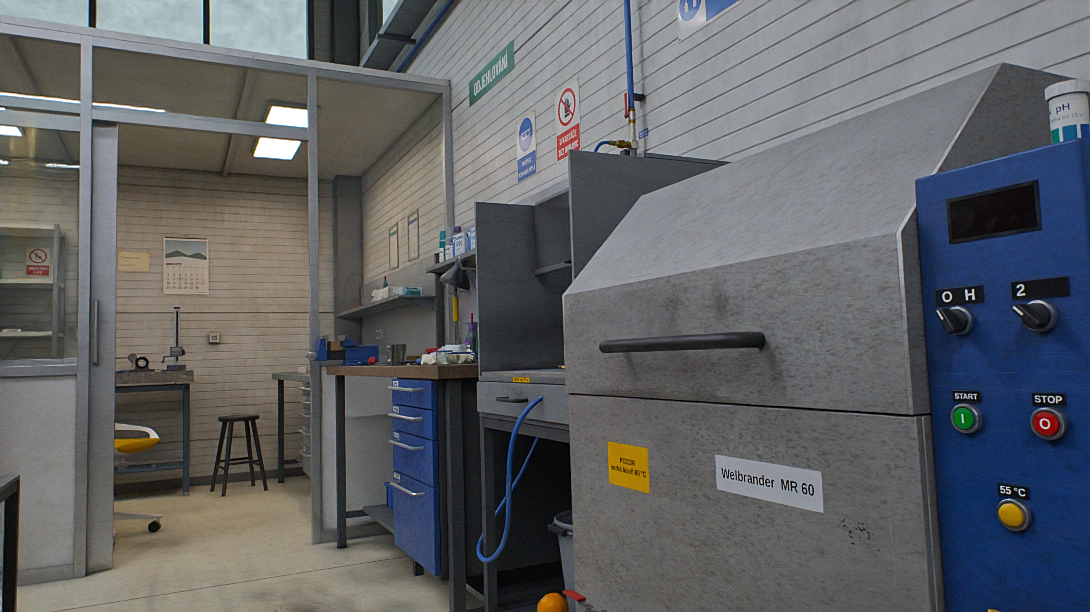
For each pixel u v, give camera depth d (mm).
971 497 764
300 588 3059
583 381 1438
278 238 6233
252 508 4808
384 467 3995
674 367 1176
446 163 4281
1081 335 673
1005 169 734
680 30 2355
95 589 3153
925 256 811
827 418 906
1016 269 724
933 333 802
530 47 3355
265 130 3852
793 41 1927
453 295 4234
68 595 3084
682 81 2347
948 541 786
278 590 3043
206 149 5428
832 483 899
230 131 3776
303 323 6264
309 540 3883
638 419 1274
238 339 6030
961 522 773
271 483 5796
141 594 3059
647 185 1756
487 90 3812
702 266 1121
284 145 5274
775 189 1132
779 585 977
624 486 1312
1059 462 689
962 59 1515
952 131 884
